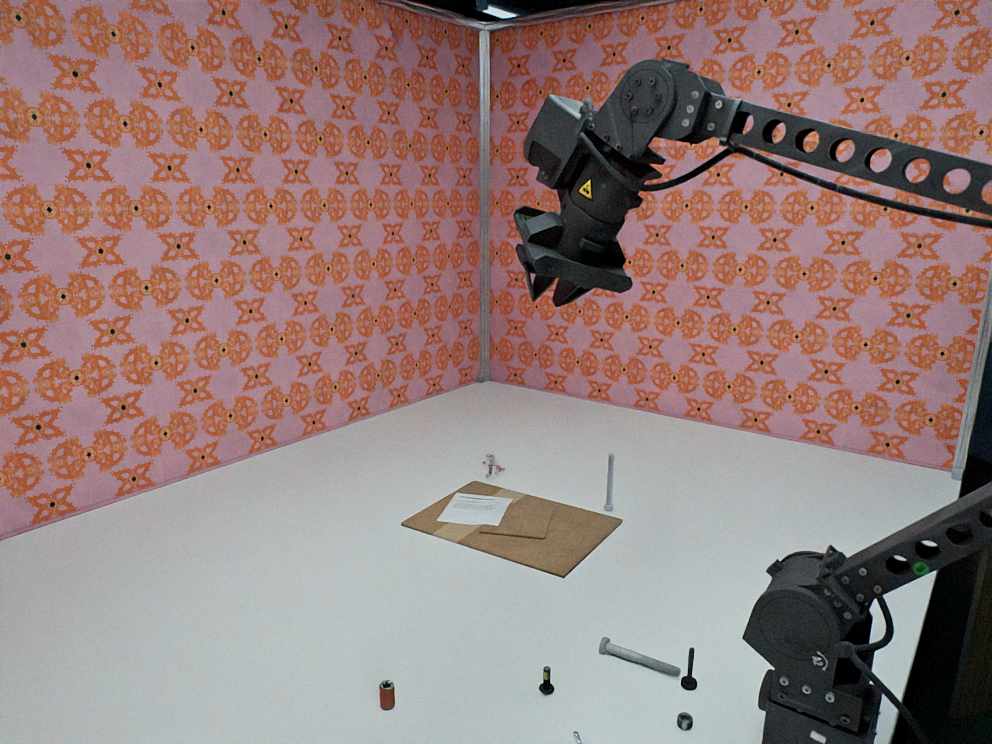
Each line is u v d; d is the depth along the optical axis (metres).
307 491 1.260
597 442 1.513
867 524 1.143
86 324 1.129
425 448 1.474
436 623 0.877
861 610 0.658
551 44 1.671
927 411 1.361
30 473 1.099
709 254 1.551
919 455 1.386
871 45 1.290
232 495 1.243
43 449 1.108
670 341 1.650
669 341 1.651
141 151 1.154
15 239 1.031
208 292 1.290
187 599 0.926
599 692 0.757
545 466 1.380
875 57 1.290
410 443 1.502
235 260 1.323
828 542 1.084
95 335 1.143
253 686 0.764
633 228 1.645
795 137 0.556
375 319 1.636
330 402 1.567
